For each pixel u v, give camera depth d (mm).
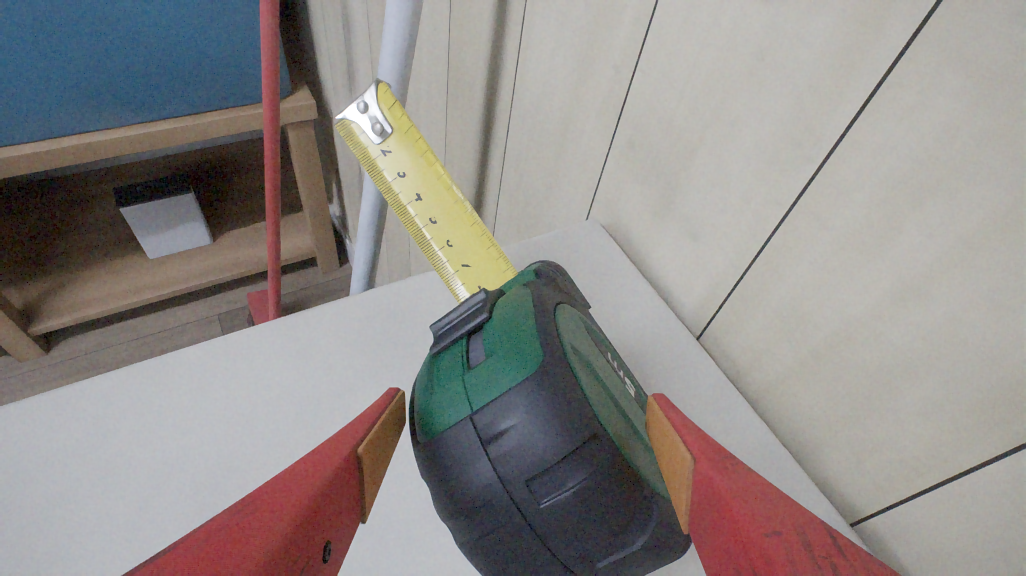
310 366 275
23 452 235
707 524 101
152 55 883
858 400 251
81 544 217
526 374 132
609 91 336
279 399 263
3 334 1118
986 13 170
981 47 173
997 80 172
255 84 995
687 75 279
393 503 240
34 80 834
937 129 191
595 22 328
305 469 101
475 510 130
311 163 1163
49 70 834
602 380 152
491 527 130
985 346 199
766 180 258
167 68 908
